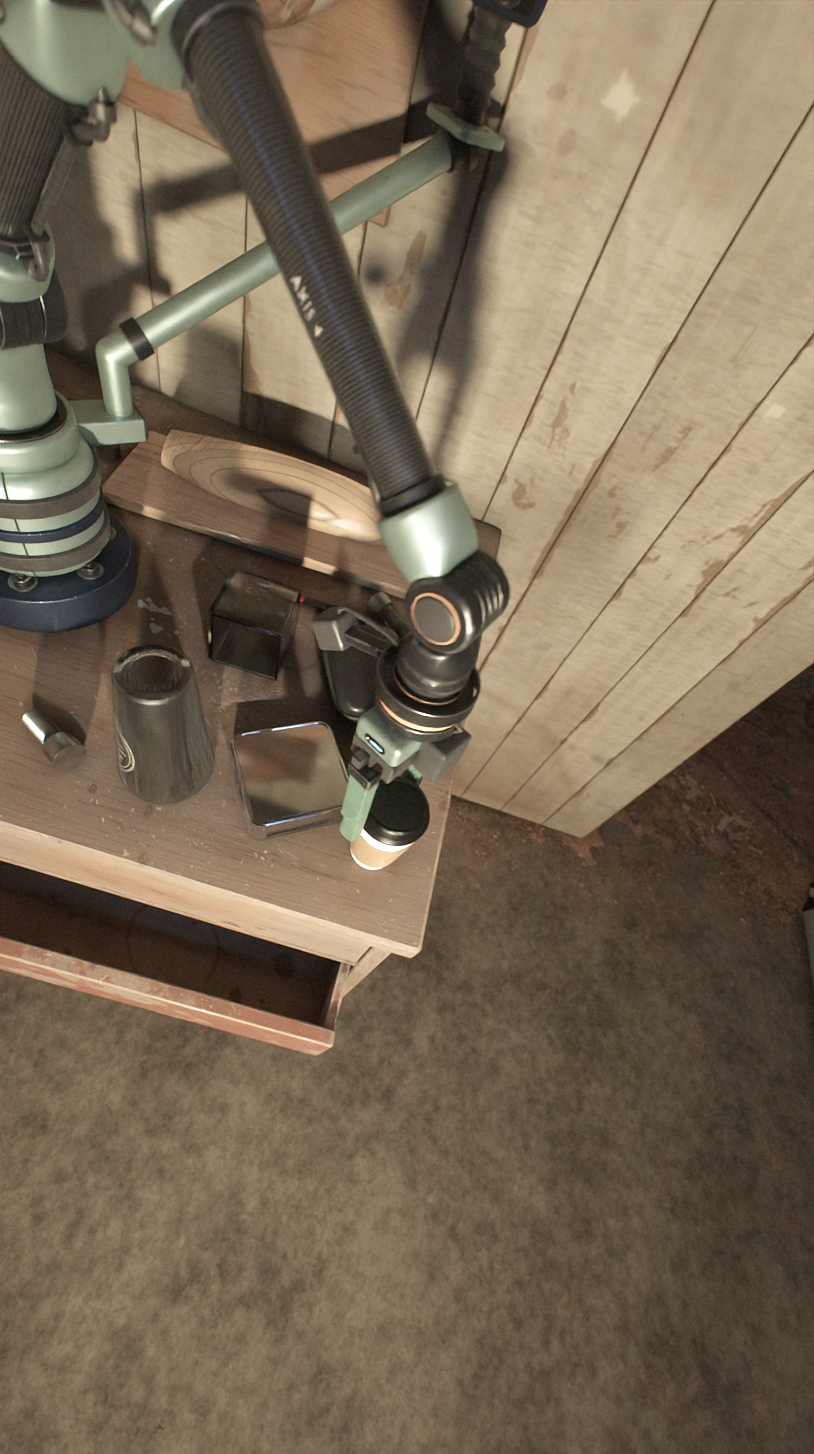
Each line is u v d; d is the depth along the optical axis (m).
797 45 0.514
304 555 0.749
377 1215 1.089
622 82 0.551
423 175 0.541
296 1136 1.118
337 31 0.550
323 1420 0.930
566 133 0.584
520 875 1.586
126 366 0.533
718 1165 1.321
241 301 0.759
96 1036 1.111
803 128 0.553
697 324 0.684
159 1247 0.980
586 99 0.564
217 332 0.795
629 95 0.557
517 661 1.184
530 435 0.823
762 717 2.311
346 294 0.243
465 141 0.522
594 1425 1.022
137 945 0.721
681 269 0.648
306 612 0.717
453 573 0.293
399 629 0.726
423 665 0.328
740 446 0.779
